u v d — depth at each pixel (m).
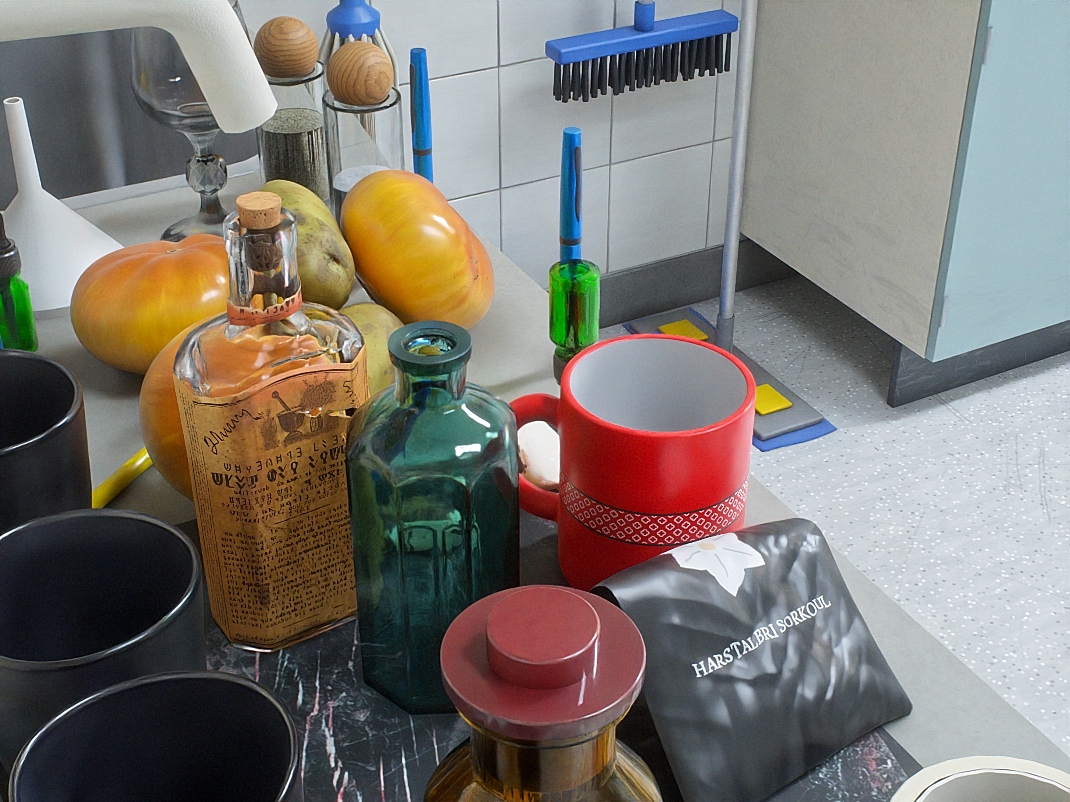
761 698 0.556
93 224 0.968
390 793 0.562
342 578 0.626
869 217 2.364
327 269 0.766
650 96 2.473
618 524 0.620
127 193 1.003
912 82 2.195
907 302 2.334
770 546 0.592
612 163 2.504
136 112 1.409
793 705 0.561
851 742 0.580
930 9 2.122
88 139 1.485
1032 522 2.183
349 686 0.610
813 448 2.342
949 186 2.182
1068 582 2.070
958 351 2.336
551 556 0.680
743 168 2.316
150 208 0.988
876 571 2.091
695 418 0.672
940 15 2.107
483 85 2.314
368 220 0.784
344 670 0.618
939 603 2.034
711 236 2.683
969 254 2.239
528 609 0.405
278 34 0.928
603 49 2.269
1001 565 2.101
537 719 0.384
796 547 0.599
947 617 2.010
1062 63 2.138
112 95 1.460
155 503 0.717
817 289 2.772
